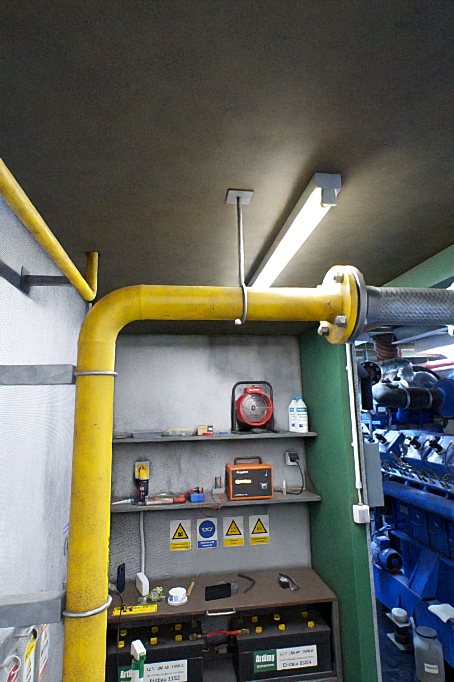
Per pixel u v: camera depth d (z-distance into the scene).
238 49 0.557
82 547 0.728
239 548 2.488
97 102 0.647
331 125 0.712
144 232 1.125
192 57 0.568
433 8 0.505
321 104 0.662
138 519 2.435
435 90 0.638
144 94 0.633
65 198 0.936
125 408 2.543
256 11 0.504
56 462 1.353
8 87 0.613
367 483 2.043
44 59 0.566
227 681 2.024
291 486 2.603
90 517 0.739
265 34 0.535
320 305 0.883
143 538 2.406
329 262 1.393
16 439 1.007
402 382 3.528
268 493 2.326
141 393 2.574
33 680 1.136
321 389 2.372
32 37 0.532
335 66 0.588
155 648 1.967
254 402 2.530
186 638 2.047
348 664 1.996
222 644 2.322
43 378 0.788
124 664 1.937
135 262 1.353
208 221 1.067
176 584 2.304
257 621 2.194
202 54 0.563
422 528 3.156
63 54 0.558
